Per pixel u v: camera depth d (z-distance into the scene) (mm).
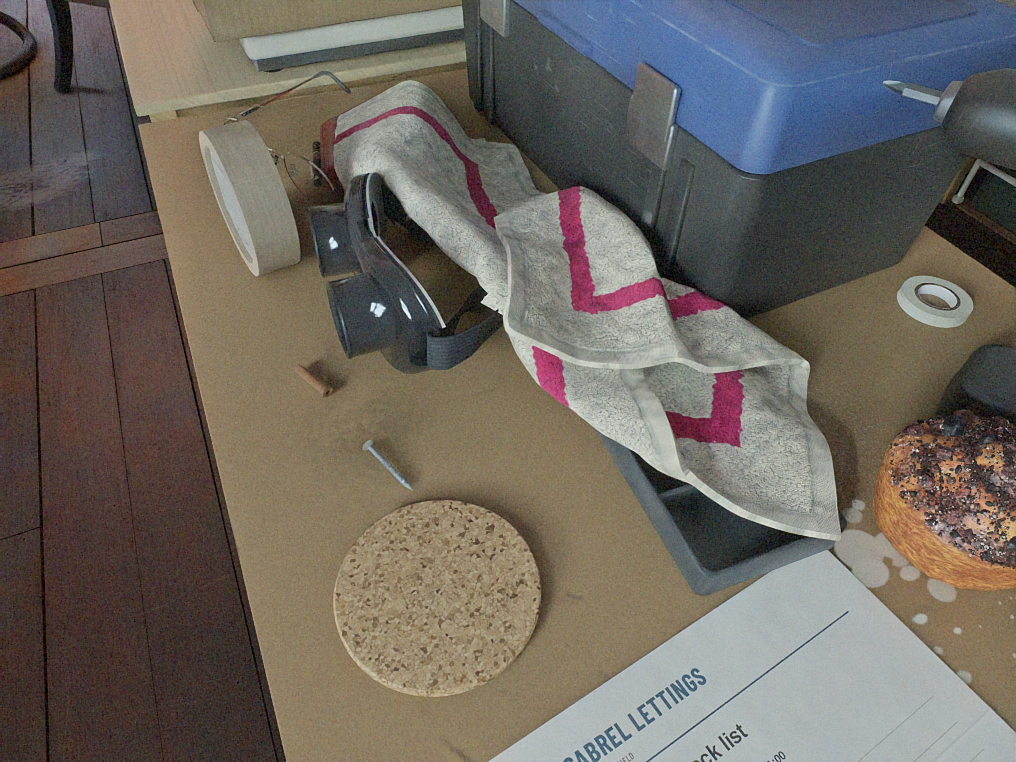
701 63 391
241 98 718
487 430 419
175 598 1119
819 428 427
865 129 399
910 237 514
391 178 479
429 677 314
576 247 486
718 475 370
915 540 343
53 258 1693
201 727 991
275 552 361
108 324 1542
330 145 584
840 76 365
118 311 1571
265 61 719
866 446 418
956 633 341
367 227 439
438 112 574
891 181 448
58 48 2212
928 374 460
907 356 471
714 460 379
